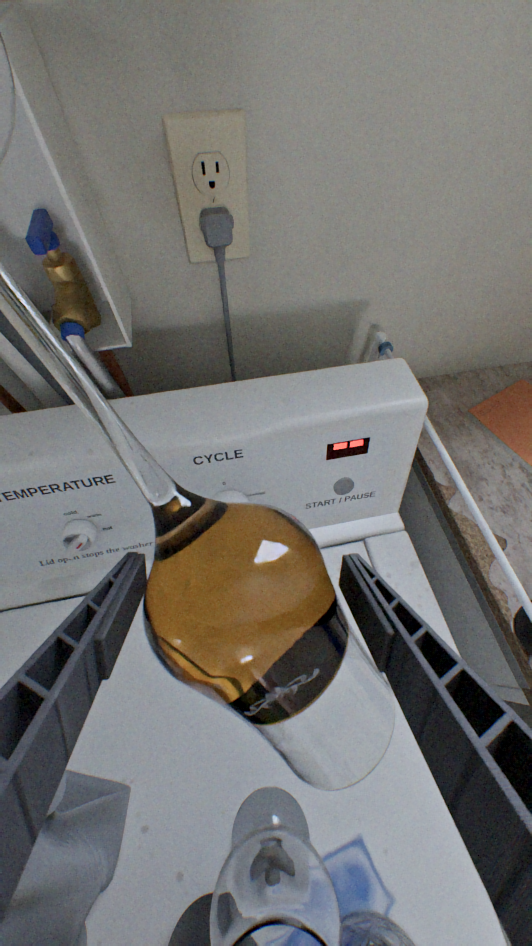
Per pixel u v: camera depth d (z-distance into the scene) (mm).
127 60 235
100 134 264
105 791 307
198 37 232
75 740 59
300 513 412
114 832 291
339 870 284
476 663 495
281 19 232
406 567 411
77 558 390
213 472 347
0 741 51
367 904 274
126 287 367
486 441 546
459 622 519
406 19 243
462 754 50
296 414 332
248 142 285
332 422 335
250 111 269
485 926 269
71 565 397
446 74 272
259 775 314
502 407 566
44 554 376
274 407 337
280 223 344
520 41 264
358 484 398
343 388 349
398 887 279
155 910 273
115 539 382
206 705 341
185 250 349
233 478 357
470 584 469
